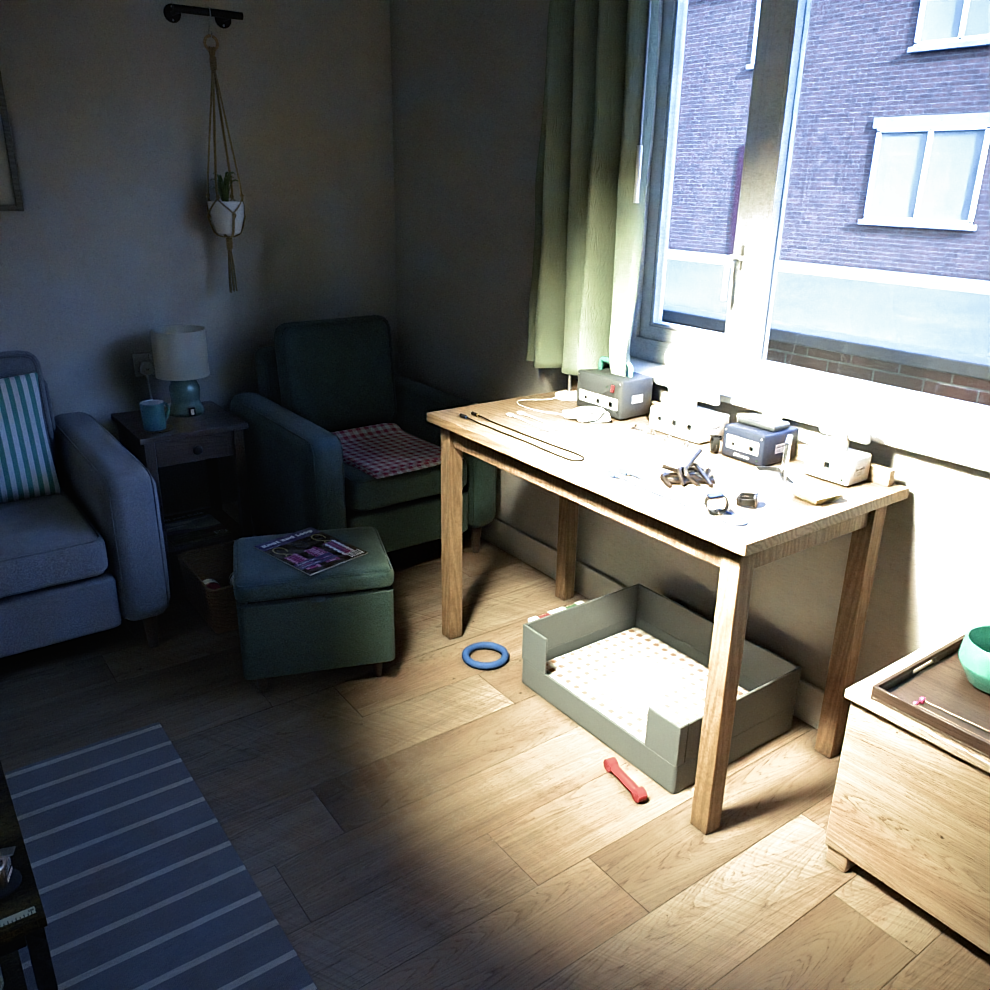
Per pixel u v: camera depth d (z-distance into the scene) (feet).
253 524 11.786
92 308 10.219
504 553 11.407
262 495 10.789
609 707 7.743
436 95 10.806
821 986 5.348
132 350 10.624
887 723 5.660
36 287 9.811
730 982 5.364
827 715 7.381
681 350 8.905
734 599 5.859
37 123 9.360
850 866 6.247
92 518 8.803
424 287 11.910
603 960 5.501
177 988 5.251
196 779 7.081
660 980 5.370
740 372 8.350
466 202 10.730
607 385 8.356
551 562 10.665
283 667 8.095
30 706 8.003
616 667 8.377
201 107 10.281
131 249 10.283
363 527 9.014
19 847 4.352
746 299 8.129
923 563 6.751
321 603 7.978
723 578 5.903
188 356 10.092
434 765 7.292
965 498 6.384
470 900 5.941
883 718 5.678
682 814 6.776
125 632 9.309
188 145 10.319
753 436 7.015
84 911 5.785
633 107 7.618
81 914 5.762
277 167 11.015
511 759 7.383
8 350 9.830
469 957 5.508
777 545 6.051
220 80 10.318
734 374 8.413
